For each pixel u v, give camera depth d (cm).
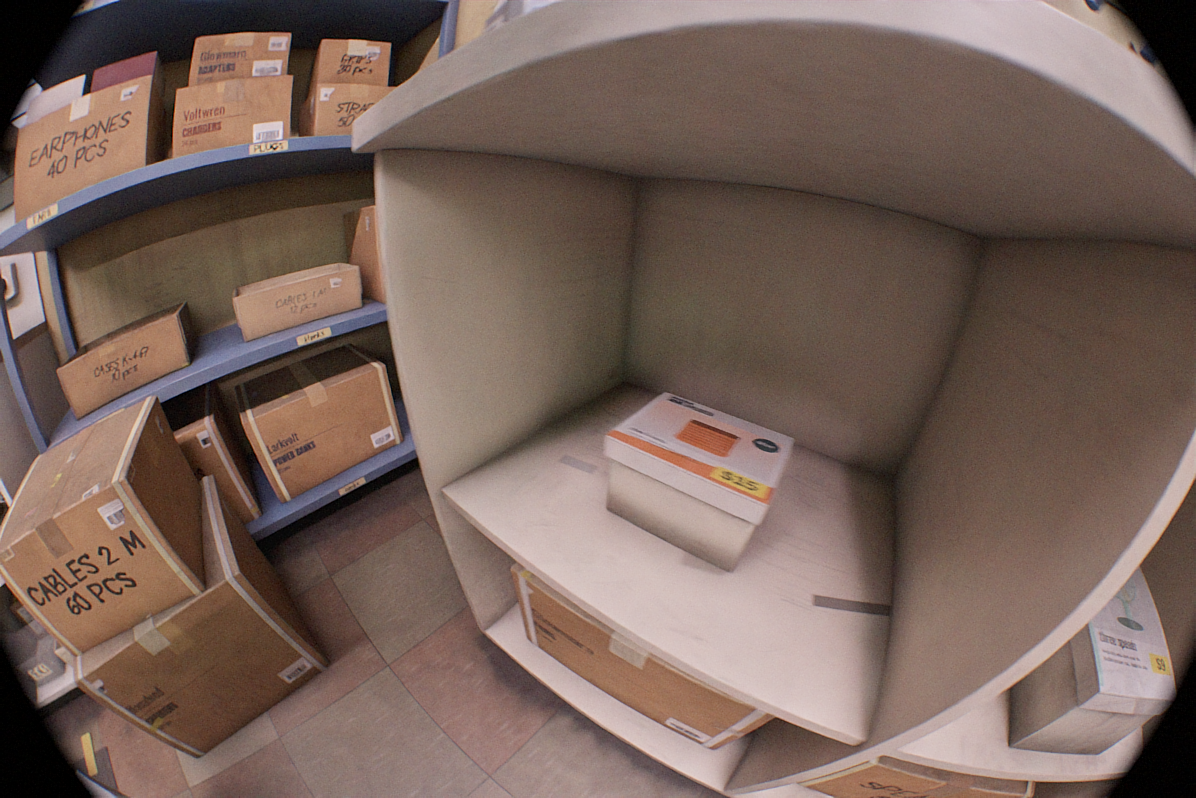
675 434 34.9
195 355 53.1
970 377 26.5
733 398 56.2
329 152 57.4
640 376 65.8
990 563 13.9
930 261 32.0
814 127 13.9
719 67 9.7
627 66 10.6
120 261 37.6
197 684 23.7
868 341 40.6
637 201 53.3
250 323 59.3
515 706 51.4
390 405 95.9
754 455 32.2
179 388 43.0
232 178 50.7
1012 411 17.0
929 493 29.0
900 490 38.7
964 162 10.1
